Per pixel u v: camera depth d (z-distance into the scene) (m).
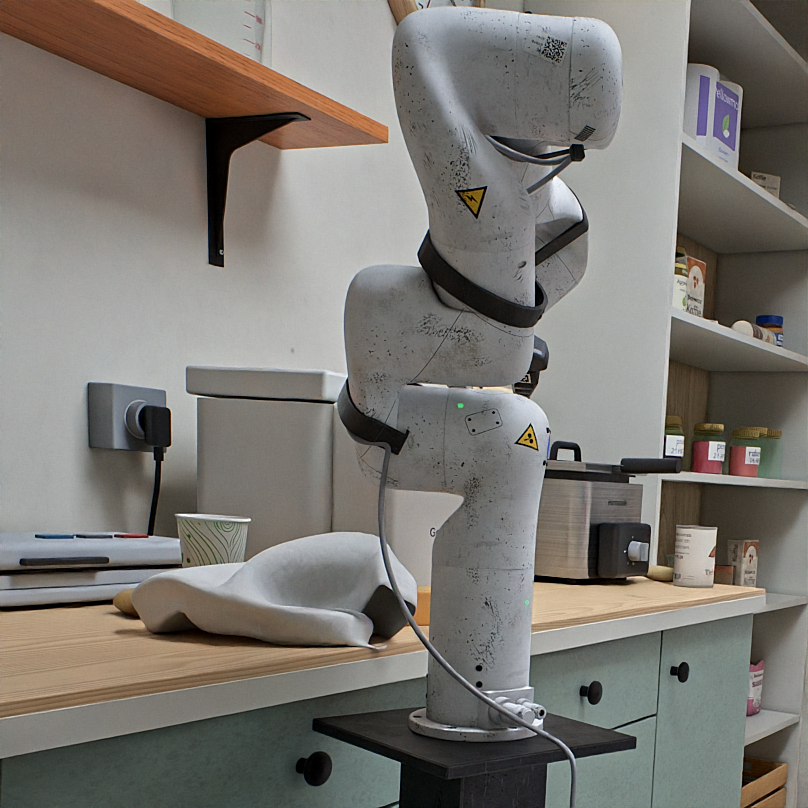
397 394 1.044
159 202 1.651
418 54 0.898
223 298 1.758
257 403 1.551
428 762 0.985
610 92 0.923
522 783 1.102
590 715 1.664
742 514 3.295
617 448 2.337
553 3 2.325
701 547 2.104
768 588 3.277
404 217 2.096
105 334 1.594
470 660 1.064
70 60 1.523
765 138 3.186
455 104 0.903
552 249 1.246
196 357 1.724
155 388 1.668
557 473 2.030
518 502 1.057
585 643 1.584
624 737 1.111
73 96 1.533
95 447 1.580
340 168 1.948
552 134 0.947
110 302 1.597
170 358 1.686
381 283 0.977
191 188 1.695
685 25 2.208
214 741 1.048
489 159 0.915
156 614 1.179
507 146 1.061
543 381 2.402
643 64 2.250
